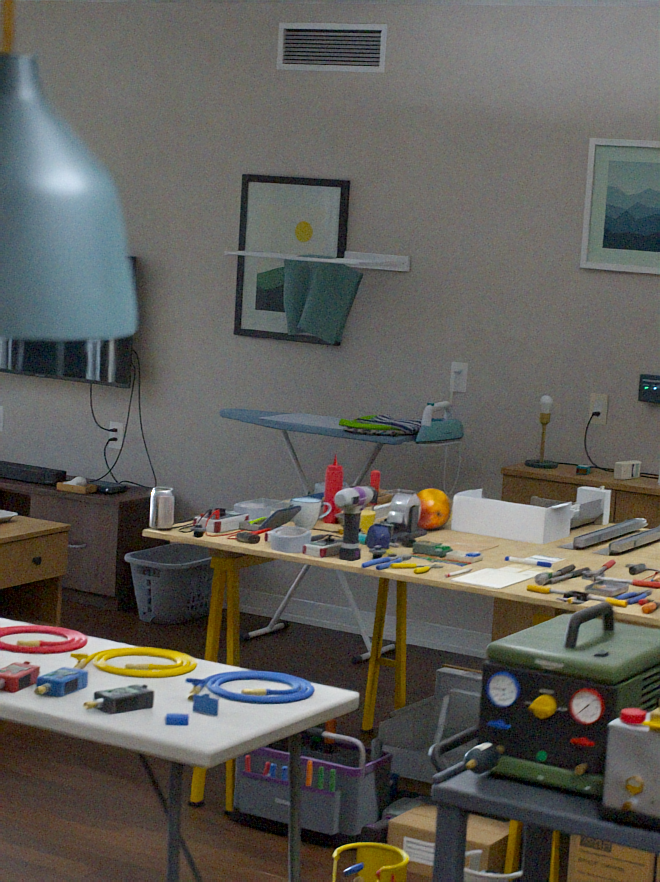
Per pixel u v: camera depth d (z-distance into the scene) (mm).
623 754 3230
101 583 8204
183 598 8007
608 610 3562
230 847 5415
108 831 5485
